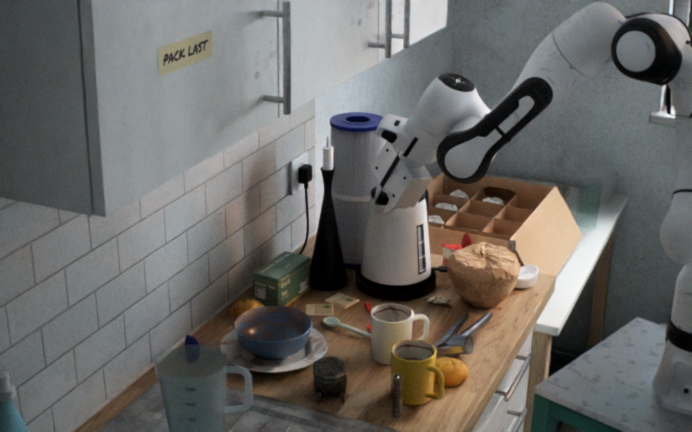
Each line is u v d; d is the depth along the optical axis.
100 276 1.790
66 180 1.234
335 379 1.850
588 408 1.828
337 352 2.047
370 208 2.256
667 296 3.409
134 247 1.876
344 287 2.320
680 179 1.732
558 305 2.590
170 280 2.009
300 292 2.274
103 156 1.205
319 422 1.809
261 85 1.538
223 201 2.155
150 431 1.785
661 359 1.988
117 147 1.228
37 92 1.209
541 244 2.680
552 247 2.725
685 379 1.811
